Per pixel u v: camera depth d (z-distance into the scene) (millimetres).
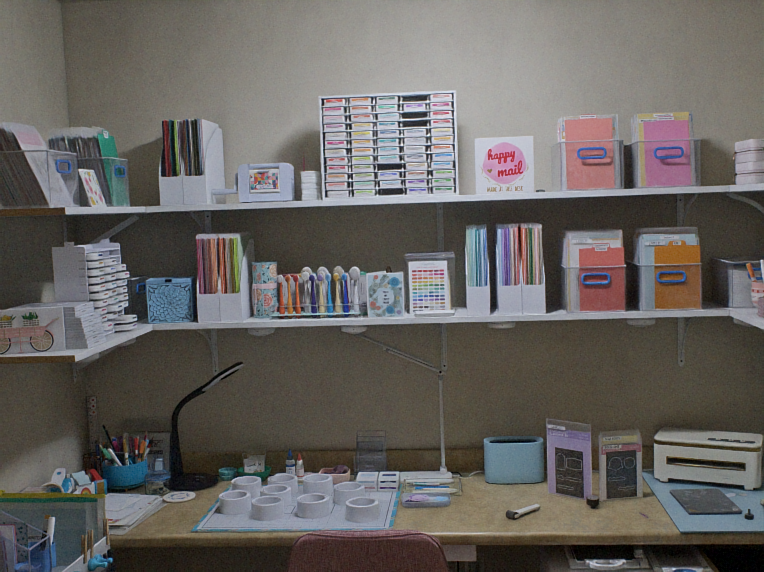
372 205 3308
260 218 3344
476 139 3008
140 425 3450
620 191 2963
